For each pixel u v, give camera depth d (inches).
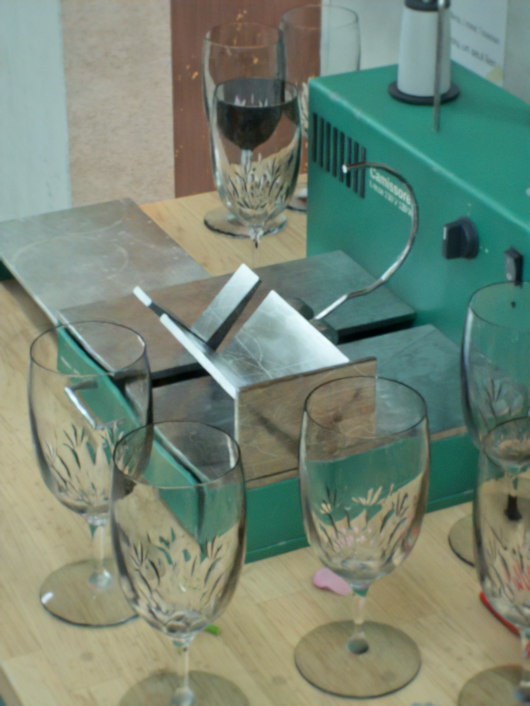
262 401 54.24
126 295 66.43
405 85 67.15
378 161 65.55
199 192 138.75
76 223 73.34
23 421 64.50
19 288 73.81
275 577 56.19
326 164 69.33
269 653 52.87
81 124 127.39
